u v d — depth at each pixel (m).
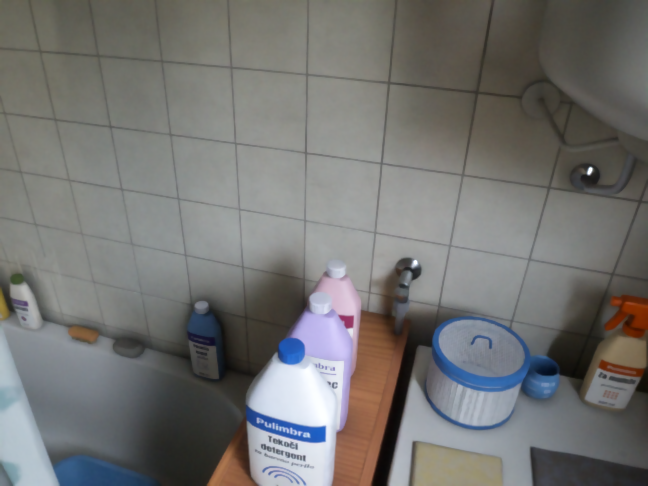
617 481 0.775
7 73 1.116
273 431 0.678
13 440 0.494
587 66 0.470
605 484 0.771
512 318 1.038
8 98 1.149
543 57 0.548
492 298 1.028
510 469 0.798
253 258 1.161
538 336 1.038
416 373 0.976
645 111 0.436
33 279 1.443
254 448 0.715
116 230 1.248
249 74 0.950
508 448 0.832
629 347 0.836
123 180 1.164
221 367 1.314
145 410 1.457
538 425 0.874
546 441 0.845
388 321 1.107
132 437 1.524
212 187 1.100
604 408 0.902
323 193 1.026
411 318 1.112
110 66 1.029
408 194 0.972
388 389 0.939
